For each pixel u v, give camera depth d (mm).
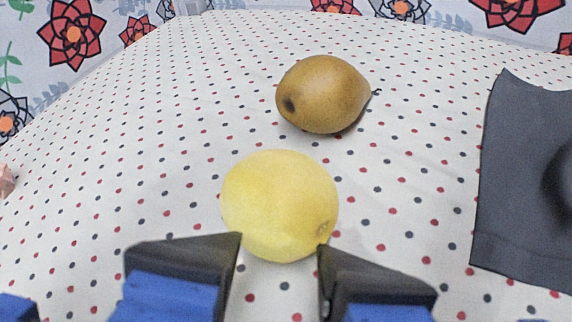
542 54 330
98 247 203
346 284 80
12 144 328
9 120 332
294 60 355
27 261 197
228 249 98
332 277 96
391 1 405
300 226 142
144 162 261
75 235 212
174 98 330
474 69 309
